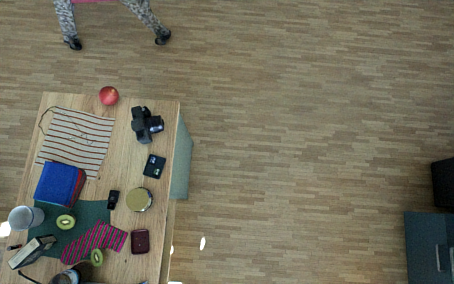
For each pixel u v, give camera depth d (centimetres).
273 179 171.1
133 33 193.6
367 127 180.9
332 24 199.5
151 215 93.6
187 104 181.7
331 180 171.8
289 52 192.9
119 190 95.4
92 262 87.0
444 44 198.0
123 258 90.1
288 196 168.8
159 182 96.4
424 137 180.2
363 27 199.6
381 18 201.9
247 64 189.8
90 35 192.5
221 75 187.3
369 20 201.2
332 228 164.8
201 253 159.6
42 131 99.5
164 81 185.3
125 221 92.9
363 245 162.8
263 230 163.6
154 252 90.8
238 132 177.9
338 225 165.3
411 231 152.9
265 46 193.6
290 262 159.6
